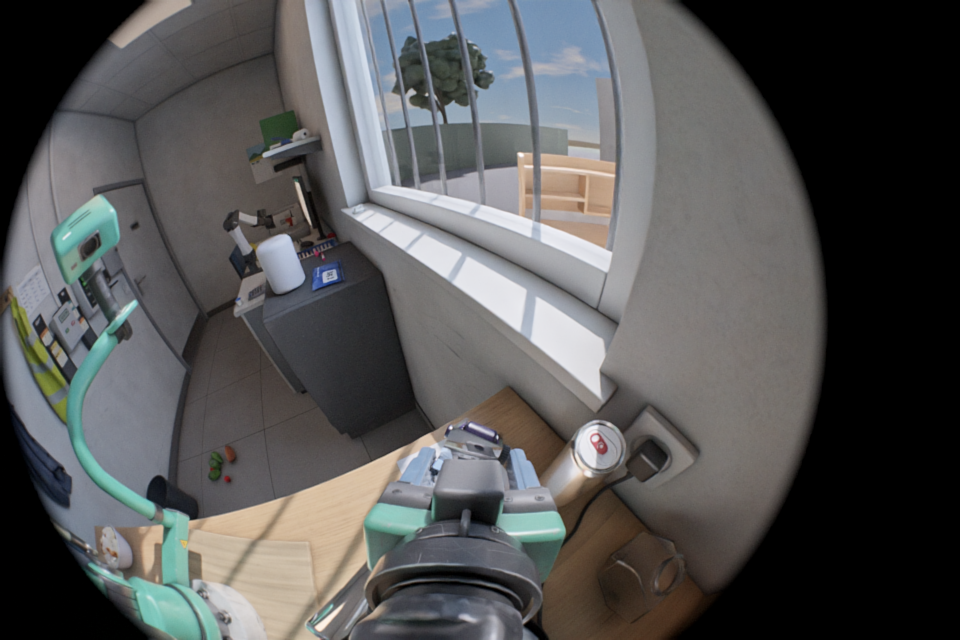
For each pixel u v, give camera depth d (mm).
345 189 914
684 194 86
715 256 79
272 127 1217
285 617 132
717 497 66
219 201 2193
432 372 823
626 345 181
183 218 2031
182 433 1357
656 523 144
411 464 142
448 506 74
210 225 2267
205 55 852
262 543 223
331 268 940
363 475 321
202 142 1715
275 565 198
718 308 86
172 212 1912
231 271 2671
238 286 2807
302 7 394
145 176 1472
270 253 775
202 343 2303
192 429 1391
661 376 148
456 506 73
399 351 1098
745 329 64
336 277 879
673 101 54
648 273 140
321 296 818
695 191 77
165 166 1585
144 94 707
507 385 416
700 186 71
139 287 1378
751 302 56
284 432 1366
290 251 832
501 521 73
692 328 112
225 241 2460
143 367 1210
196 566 158
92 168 544
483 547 51
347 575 203
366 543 75
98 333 766
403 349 1094
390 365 1117
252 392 1654
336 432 1342
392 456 341
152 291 1594
